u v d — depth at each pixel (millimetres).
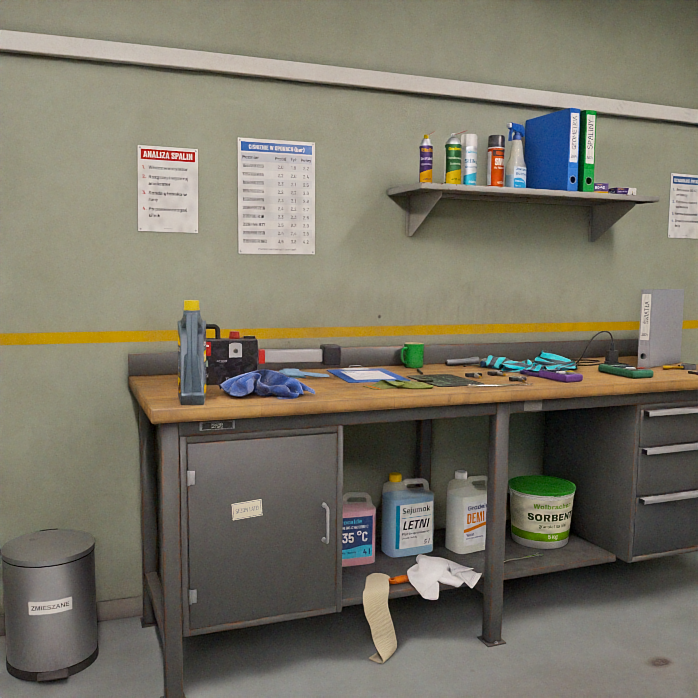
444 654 2528
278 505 2260
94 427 2659
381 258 2995
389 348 3022
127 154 2606
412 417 2395
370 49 2888
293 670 2416
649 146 3422
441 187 2726
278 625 2722
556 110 3221
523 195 3120
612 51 3296
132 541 2749
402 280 3038
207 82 2679
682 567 3289
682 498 2820
